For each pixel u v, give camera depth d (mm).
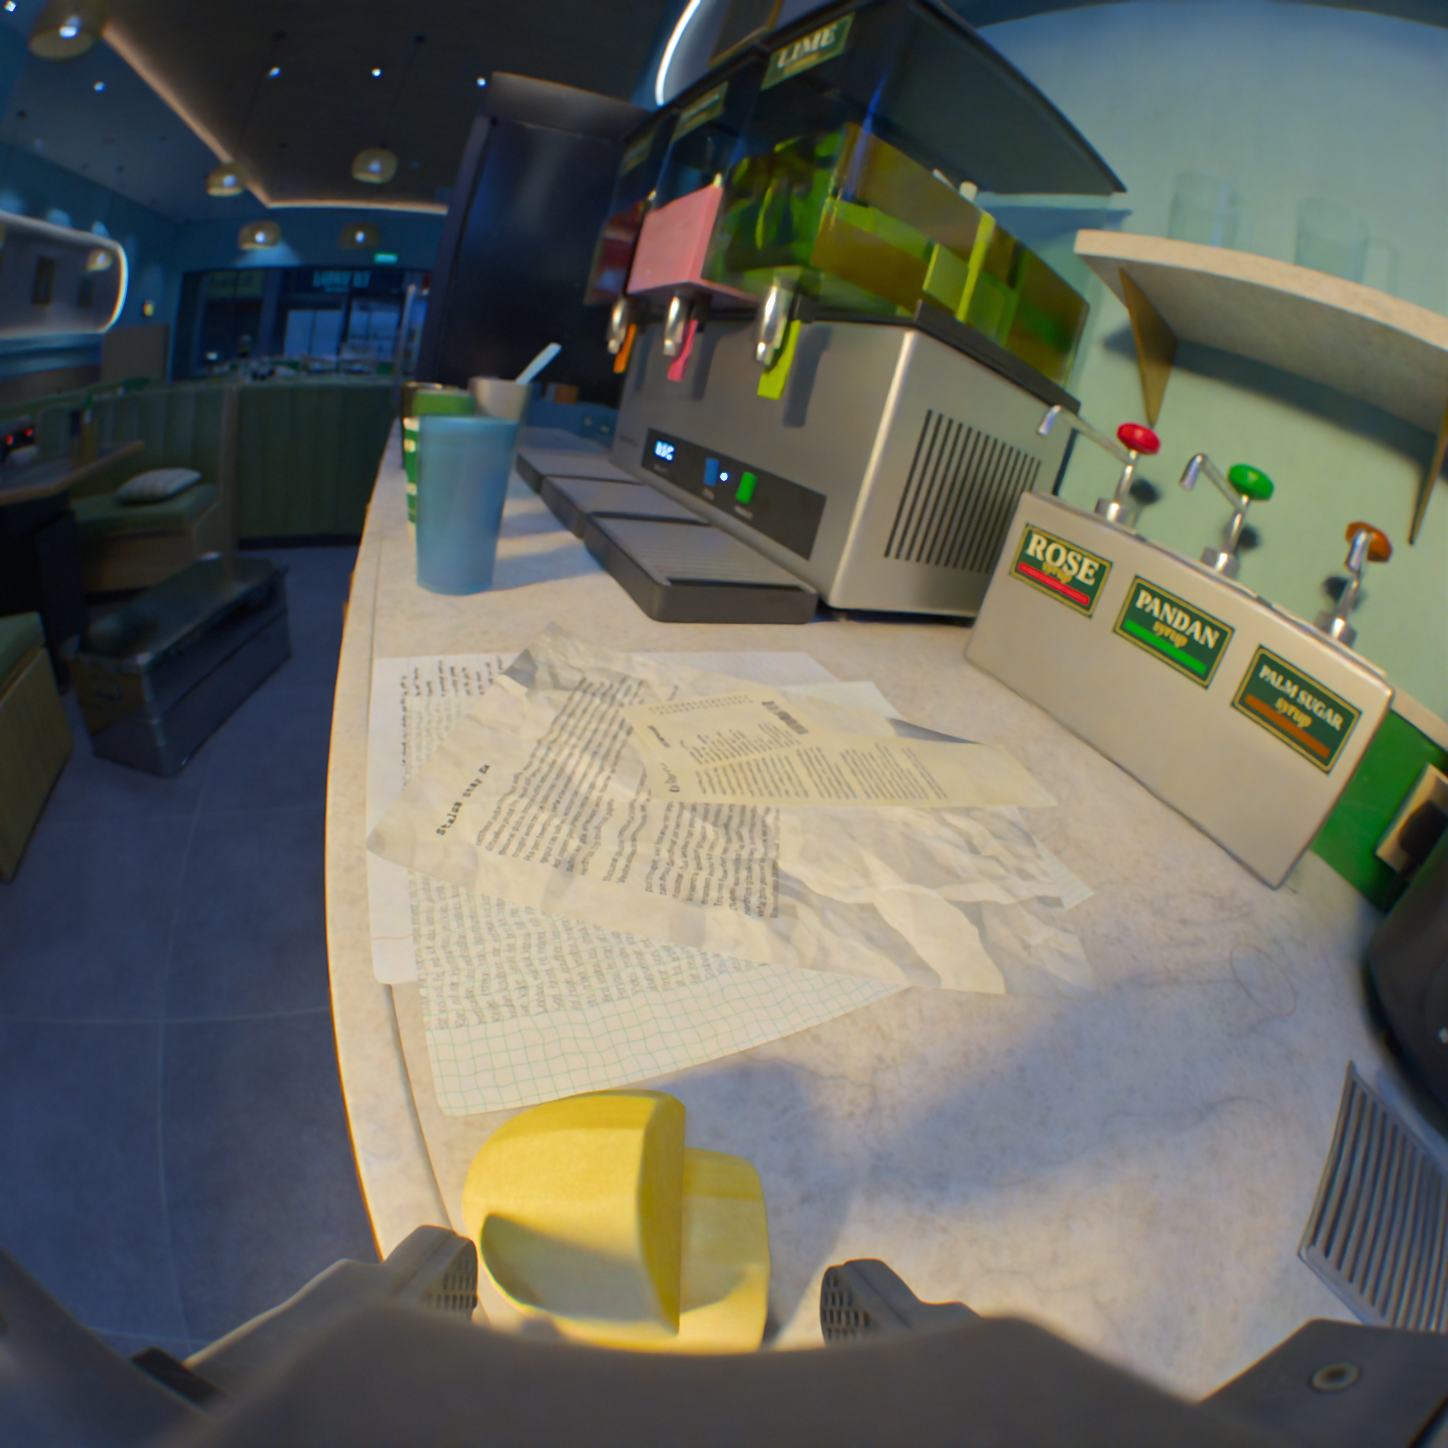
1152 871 295
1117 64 358
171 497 1705
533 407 1276
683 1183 105
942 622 634
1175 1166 131
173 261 4422
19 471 824
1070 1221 116
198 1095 557
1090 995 203
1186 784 363
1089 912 252
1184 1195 120
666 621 429
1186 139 342
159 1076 536
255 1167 516
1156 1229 110
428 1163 104
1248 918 269
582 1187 82
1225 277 273
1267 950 244
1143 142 387
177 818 1003
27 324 1788
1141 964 224
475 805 219
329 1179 567
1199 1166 129
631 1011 161
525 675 308
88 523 1358
